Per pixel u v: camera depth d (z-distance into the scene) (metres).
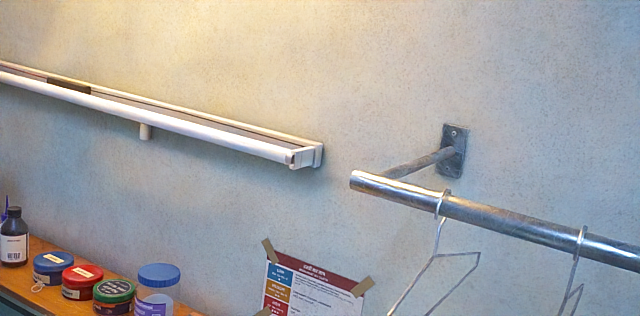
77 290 1.223
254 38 1.071
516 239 0.894
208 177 1.182
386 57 0.950
